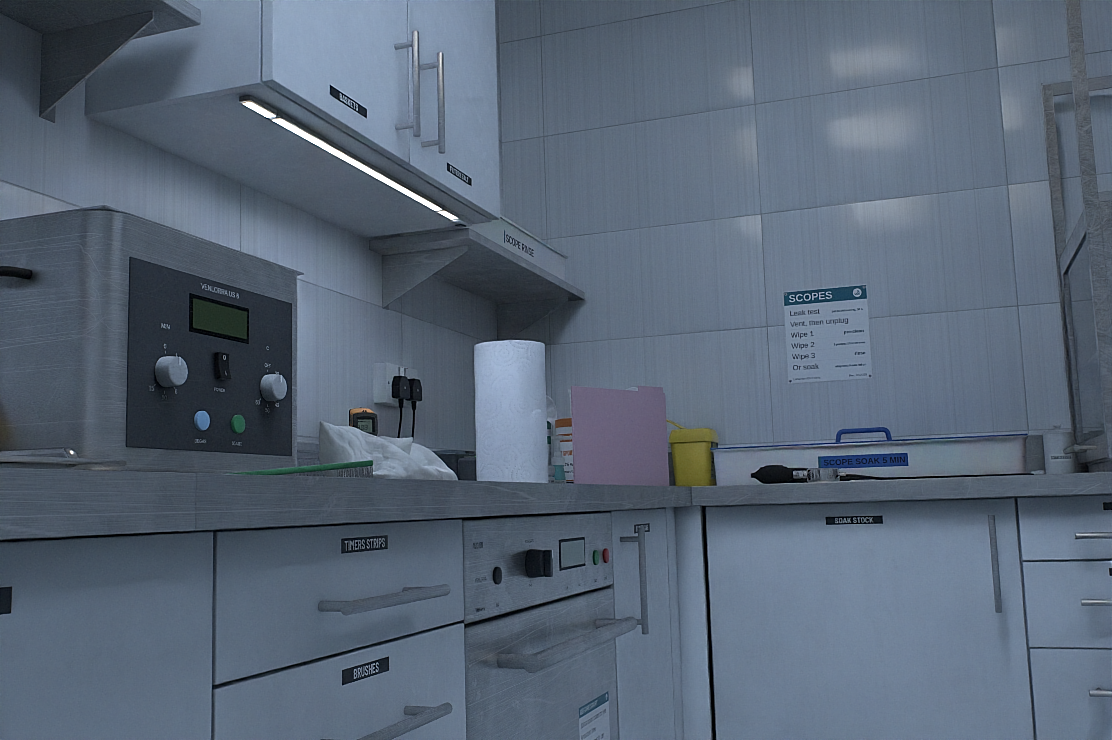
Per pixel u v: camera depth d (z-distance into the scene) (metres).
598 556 1.731
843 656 2.123
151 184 1.686
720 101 2.902
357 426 1.942
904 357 2.670
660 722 2.030
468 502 1.189
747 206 2.846
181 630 0.793
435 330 2.609
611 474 2.450
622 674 1.823
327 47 1.598
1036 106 2.629
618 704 1.792
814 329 2.750
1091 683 1.972
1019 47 2.657
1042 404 2.553
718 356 2.829
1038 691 2.000
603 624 1.701
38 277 1.009
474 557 1.290
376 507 0.997
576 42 3.066
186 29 1.513
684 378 2.854
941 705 2.053
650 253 2.923
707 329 2.847
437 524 1.203
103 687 0.717
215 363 1.123
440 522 1.211
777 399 2.765
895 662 2.089
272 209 1.993
